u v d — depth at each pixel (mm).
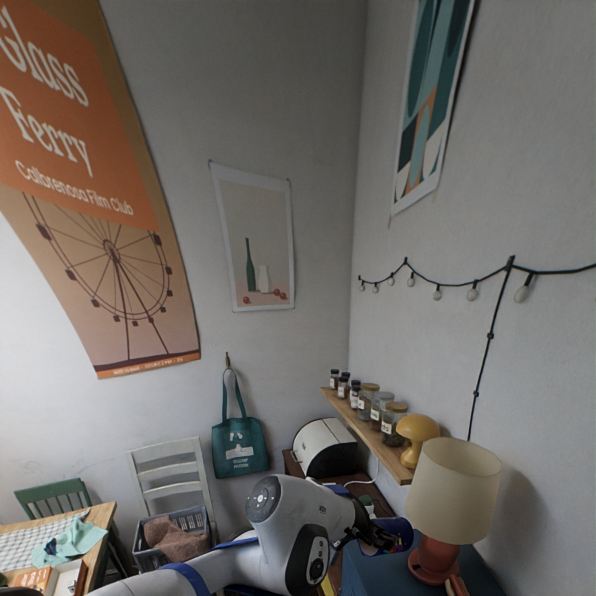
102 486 1667
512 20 594
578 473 533
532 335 553
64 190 997
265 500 467
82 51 921
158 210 1032
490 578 833
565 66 517
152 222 1043
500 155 591
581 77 498
